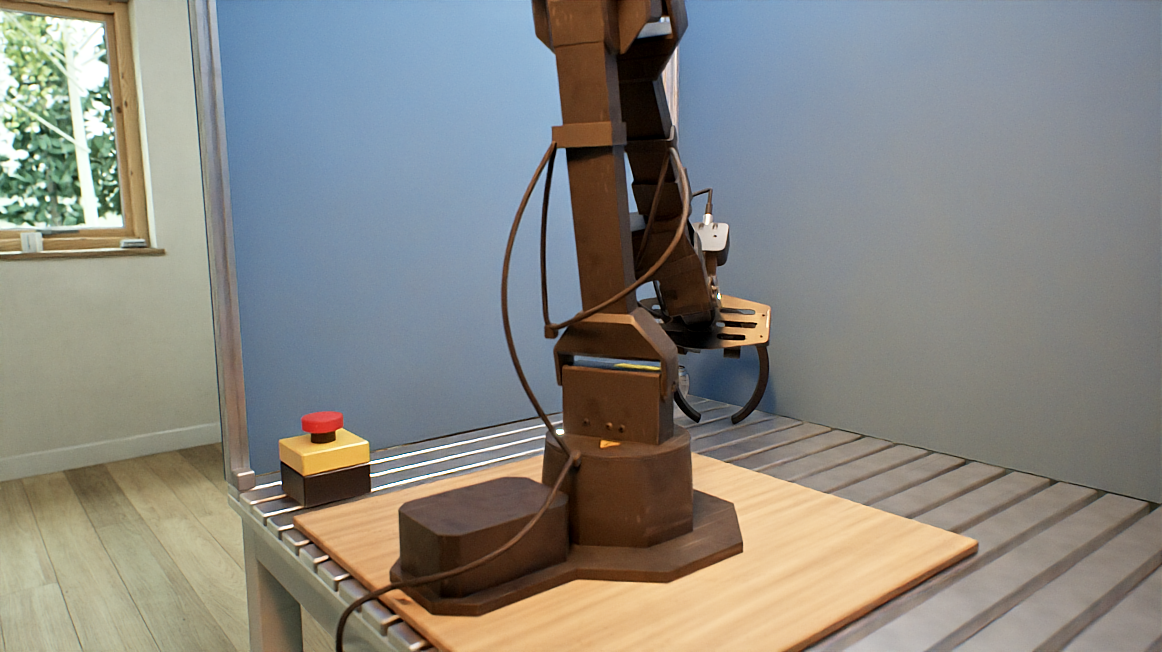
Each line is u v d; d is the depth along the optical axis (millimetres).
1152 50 721
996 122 829
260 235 840
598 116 586
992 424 862
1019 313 829
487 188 1007
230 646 2042
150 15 3538
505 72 1006
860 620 543
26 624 2174
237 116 814
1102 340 773
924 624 538
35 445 3432
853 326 982
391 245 933
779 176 1046
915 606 580
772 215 1061
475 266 1007
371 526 692
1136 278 747
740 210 1102
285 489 804
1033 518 718
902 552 627
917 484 825
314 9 851
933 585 595
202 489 3218
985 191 844
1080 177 774
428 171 953
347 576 622
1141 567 622
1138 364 752
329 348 899
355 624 588
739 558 619
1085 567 621
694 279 768
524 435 1003
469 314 1009
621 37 579
